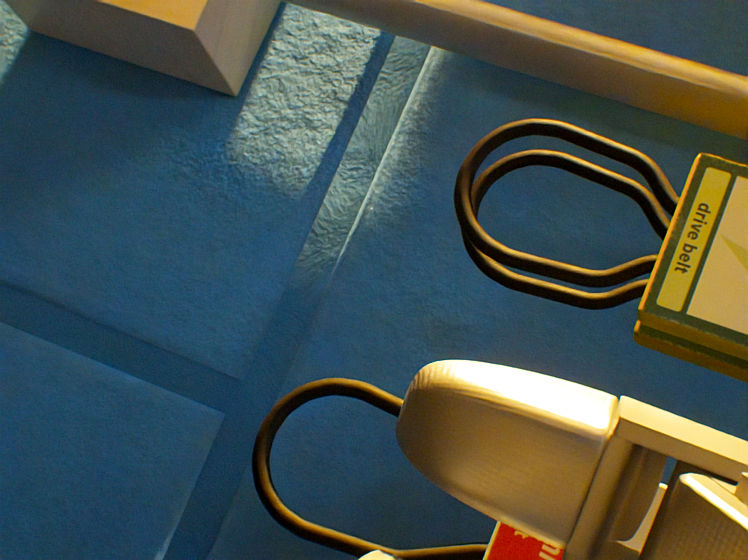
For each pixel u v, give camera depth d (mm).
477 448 197
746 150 356
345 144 379
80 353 374
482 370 203
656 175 296
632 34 372
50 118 397
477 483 198
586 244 356
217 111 387
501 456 196
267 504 290
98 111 395
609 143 301
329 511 347
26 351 375
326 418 355
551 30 353
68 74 401
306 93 384
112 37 380
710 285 284
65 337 377
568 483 193
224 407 362
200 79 384
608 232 356
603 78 349
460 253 361
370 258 366
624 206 357
